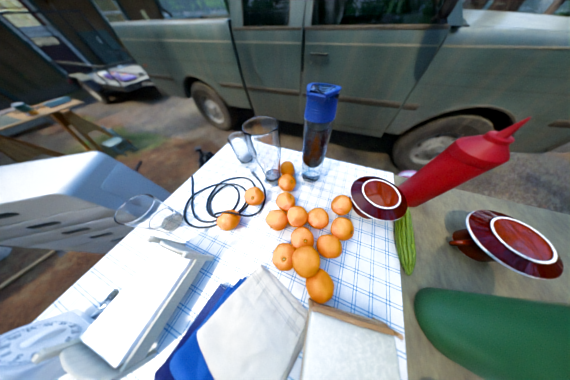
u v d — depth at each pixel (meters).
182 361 0.195
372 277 0.277
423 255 0.299
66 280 1.164
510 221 0.260
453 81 1.014
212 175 0.463
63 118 2.050
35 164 0.772
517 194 1.539
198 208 0.387
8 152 1.509
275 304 0.248
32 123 2.719
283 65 1.332
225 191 0.420
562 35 0.768
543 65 0.834
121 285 0.281
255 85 1.596
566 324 0.113
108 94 3.908
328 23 1.737
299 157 0.505
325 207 0.377
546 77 0.861
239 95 1.790
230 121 2.266
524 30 0.804
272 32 1.179
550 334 0.116
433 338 0.209
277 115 1.850
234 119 2.316
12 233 0.773
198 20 1.338
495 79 0.938
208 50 1.483
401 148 1.567
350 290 0.265
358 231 0.334
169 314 0.229
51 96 3.865
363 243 0.317
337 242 0.269
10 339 0.180
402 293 0.261
